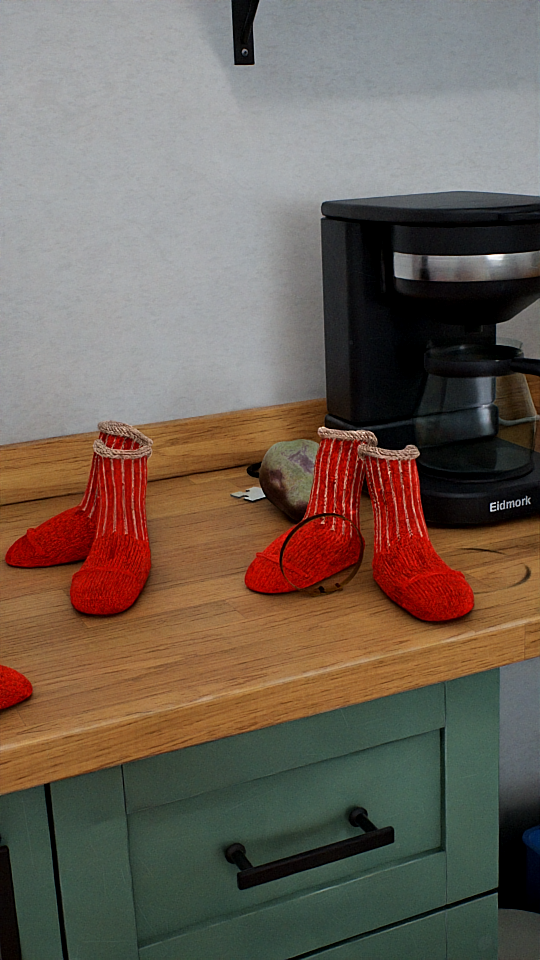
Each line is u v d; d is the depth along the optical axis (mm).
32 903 823
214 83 1270
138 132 1249
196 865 881
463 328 1230
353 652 869
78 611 966
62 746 776
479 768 960
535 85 1429
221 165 1294
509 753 1659
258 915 905
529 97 1430
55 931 836
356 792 925
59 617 956
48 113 1208
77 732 779
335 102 1331
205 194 1294
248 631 913
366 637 893
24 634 927
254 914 903
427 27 1355
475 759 956
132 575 967
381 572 960
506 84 1413
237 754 863
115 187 1253
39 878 821
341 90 1330
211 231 1307
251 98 1290
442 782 954
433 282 1072
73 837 825
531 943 1340
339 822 925
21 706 812
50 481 1261
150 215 1275
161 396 1328
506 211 1040
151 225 1278
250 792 885
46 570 1059
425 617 910
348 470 1016
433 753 947
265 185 1320
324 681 848
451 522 1108
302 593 981
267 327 1361
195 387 1342
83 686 836
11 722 790
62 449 1258
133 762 830
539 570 1006
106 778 824
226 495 1247
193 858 878
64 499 1259
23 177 1213
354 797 926
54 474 1261
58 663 874
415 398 1226
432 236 1060
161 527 1158
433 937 982
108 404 1305
